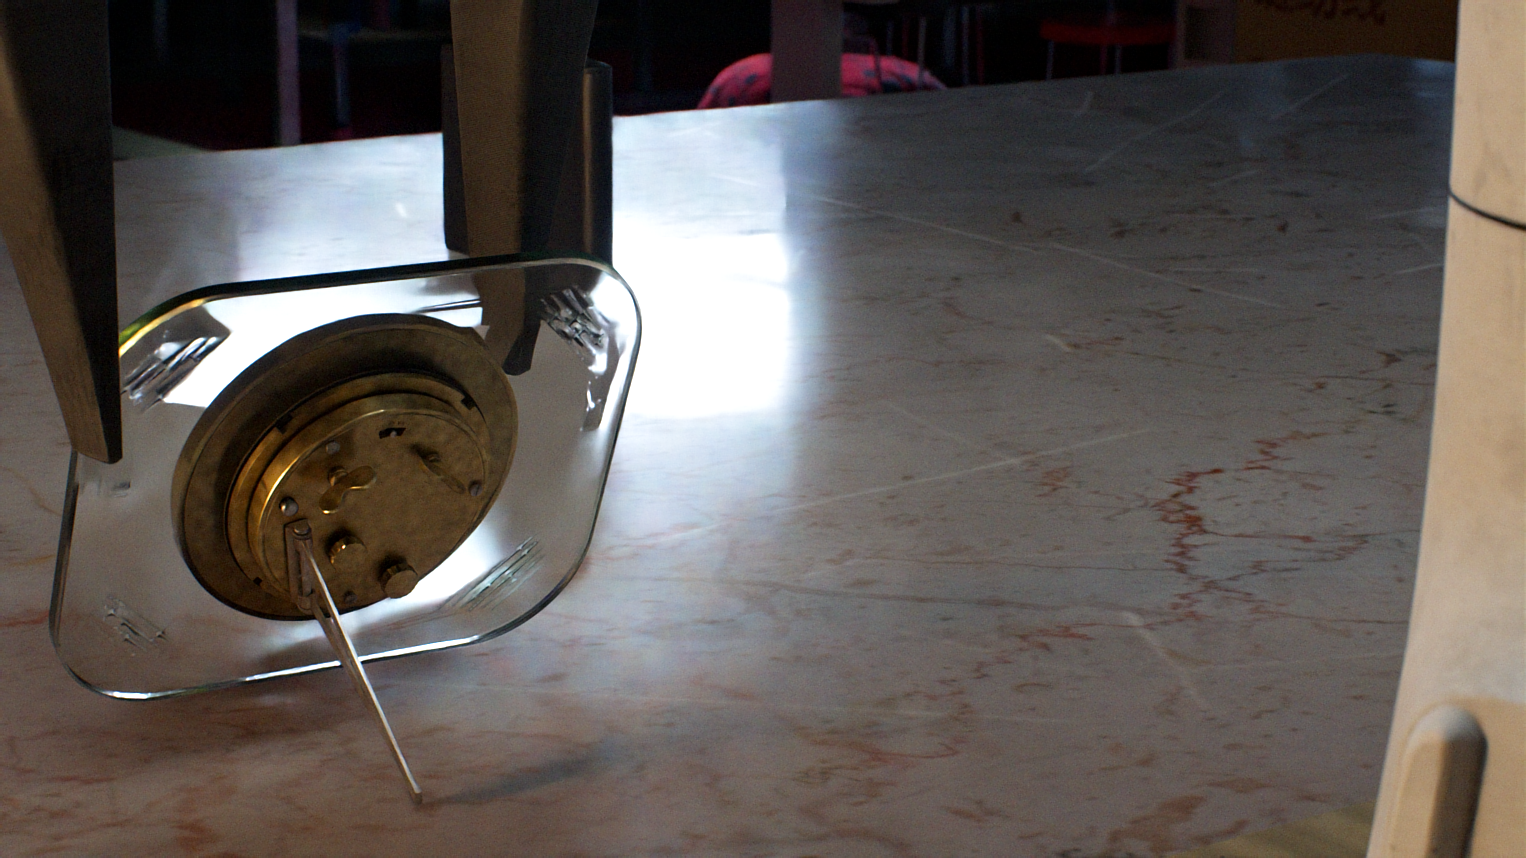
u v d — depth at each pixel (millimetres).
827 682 699
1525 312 381
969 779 637
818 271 1200
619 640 730
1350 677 704
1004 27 10245
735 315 1114
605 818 614
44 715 675
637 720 673
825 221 1314
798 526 831
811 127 1601
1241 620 747
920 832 607
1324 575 786
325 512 651
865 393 990
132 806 620
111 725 669
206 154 1501
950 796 627
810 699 688
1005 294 1155
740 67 5327
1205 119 1636
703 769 642
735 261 1221
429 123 8215
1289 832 575
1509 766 373
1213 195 1386
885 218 1322
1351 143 1549
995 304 1136
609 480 879
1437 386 413
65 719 673
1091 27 6216
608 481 878
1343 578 783
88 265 599
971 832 607
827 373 1019
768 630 738
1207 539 819
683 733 665
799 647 725
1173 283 1177
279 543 660
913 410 966
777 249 1247
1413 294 1157
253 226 1298
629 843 601
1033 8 11317
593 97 1149
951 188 1404
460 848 598
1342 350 1057
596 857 594
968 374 1018
